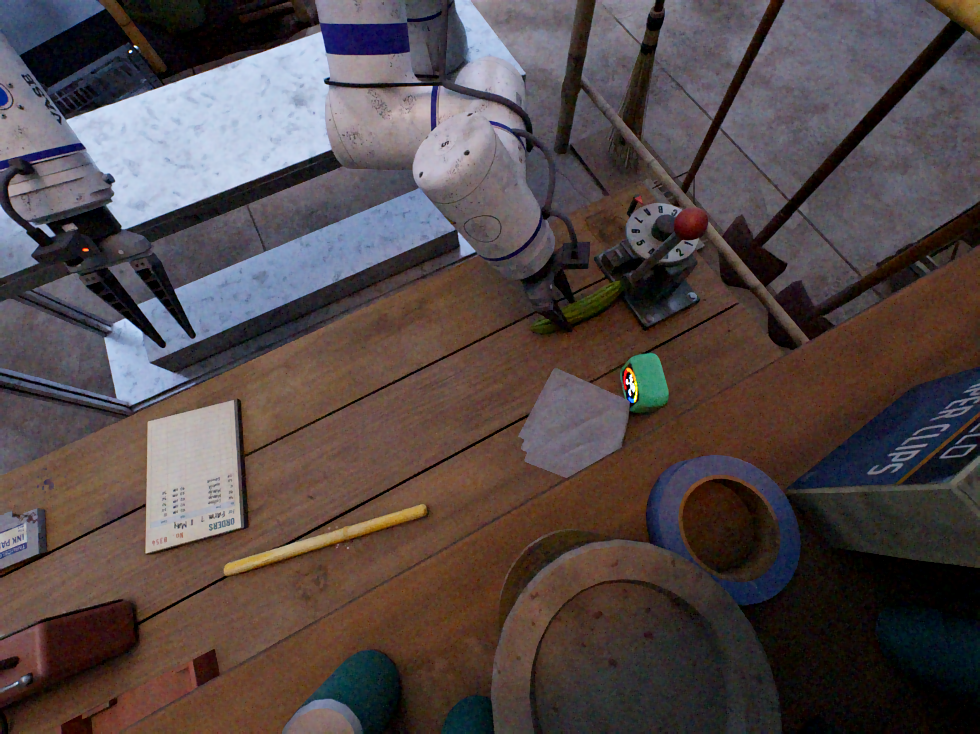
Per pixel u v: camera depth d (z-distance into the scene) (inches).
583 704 4.93
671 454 9.27
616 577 5.16
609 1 85.78
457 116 17.17
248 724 7.76
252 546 24.74
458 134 16.60
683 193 54.20
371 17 17.16
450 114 19.43
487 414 27.16
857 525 7.53
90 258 20.07
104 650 21.09
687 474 8.41
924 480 6.04
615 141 70.78
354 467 26.18
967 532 5.77
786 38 81.26
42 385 42.88
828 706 7.71
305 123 35.23
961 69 77.70
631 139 57.56
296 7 82.56
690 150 72.32
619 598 5.29
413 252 55.76
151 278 21.48
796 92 76.45
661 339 28.71
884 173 69.98
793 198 44.03
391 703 7.25
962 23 25.65
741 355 28.23
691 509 8.88
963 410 7.14
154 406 27.72
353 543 24.71
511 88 20.15
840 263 64.37
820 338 10.15
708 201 68.67
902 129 73.10
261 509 25.43
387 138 19.95
